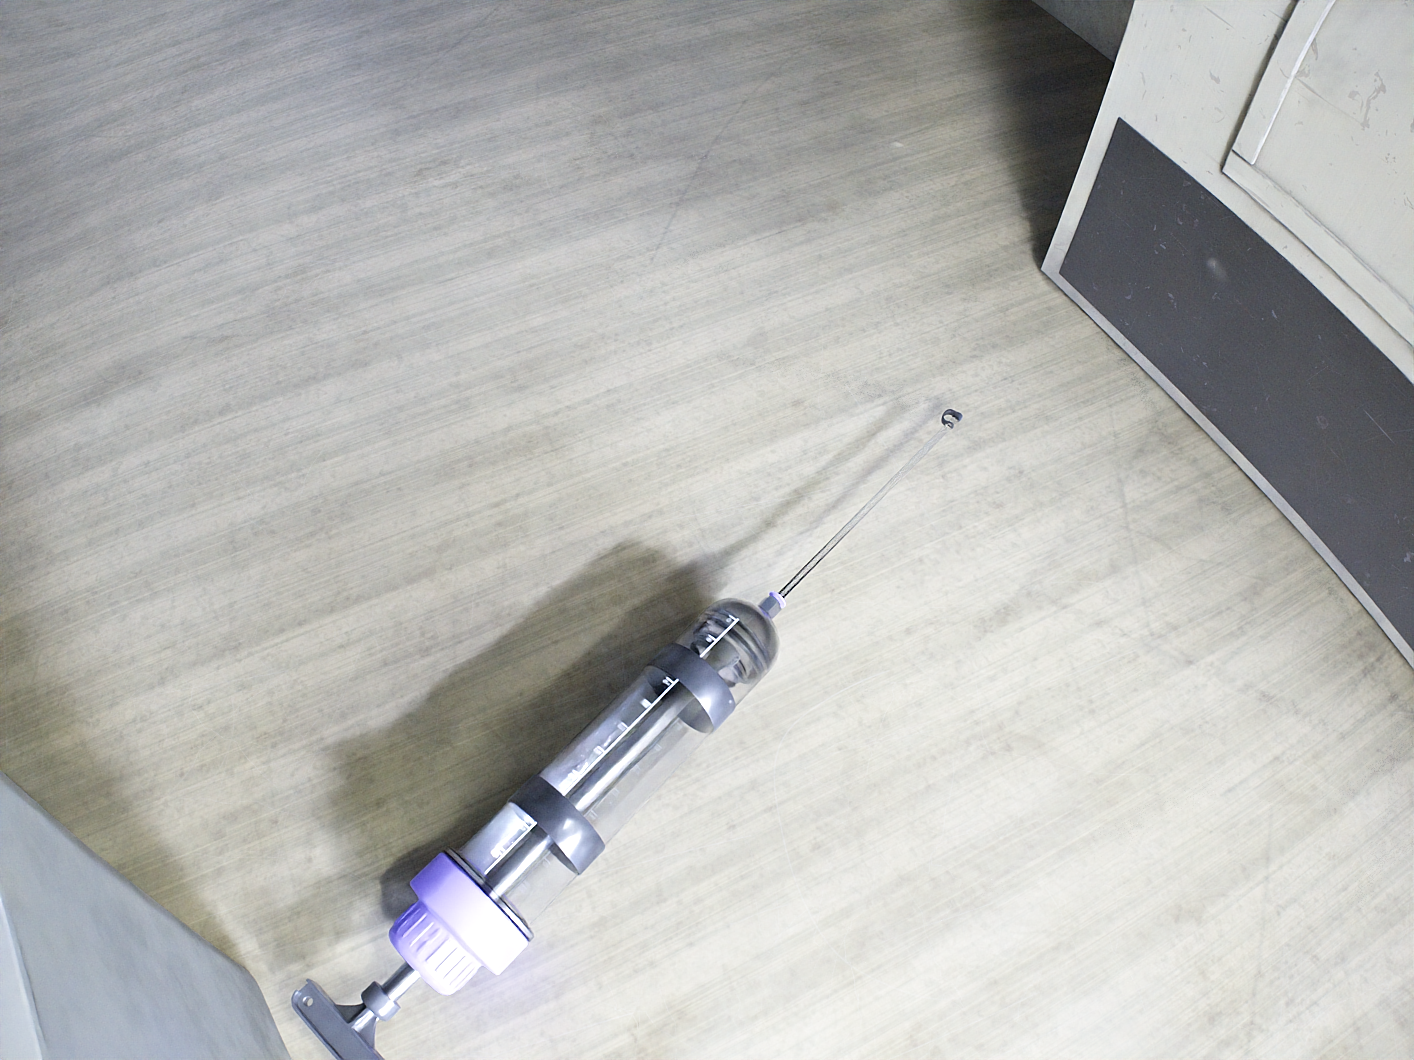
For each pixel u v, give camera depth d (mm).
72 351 800
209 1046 388
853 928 557
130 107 1003
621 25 1061
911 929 557
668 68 1014
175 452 740
